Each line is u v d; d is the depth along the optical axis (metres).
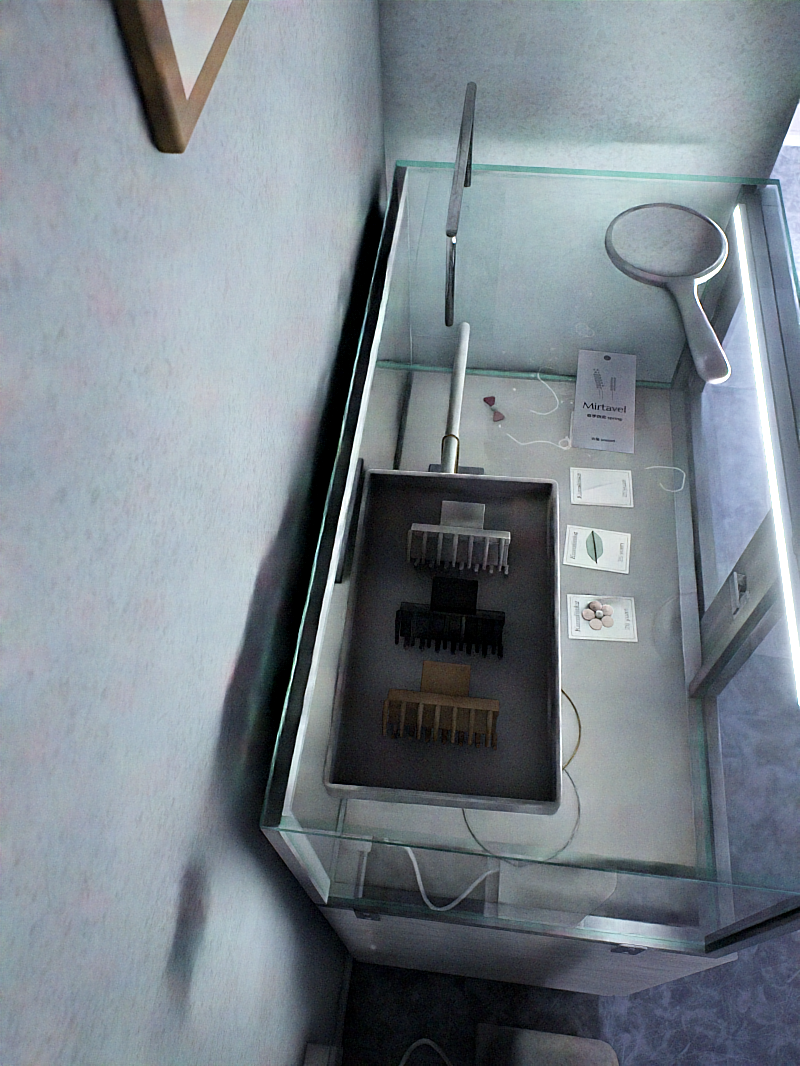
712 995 1.306
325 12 0.605
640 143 0.908
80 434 0.295
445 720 0.558
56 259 0.269
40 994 0.304
